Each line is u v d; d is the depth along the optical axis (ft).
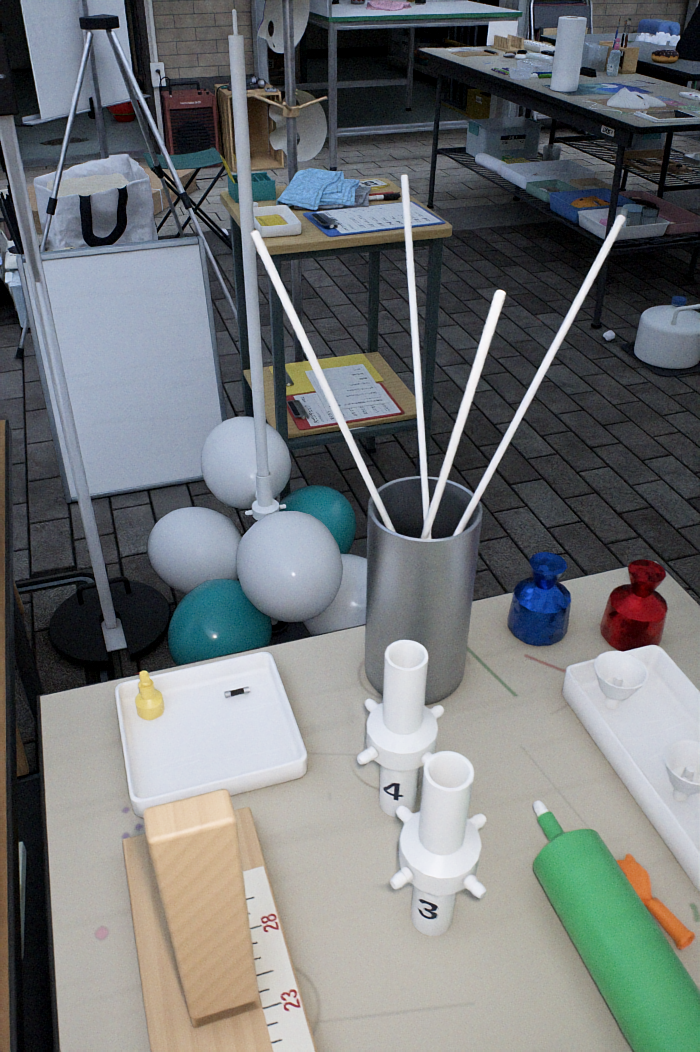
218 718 2.248
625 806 2.039
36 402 8.519
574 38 9.492
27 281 6.402
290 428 6.125
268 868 1.908
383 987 1.695
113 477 7.124
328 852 1.941
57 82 8.525
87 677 5.519
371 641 2.254
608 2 17.801
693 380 8.940
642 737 2.196
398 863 1.919
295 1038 1.573
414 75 24.936
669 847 1.933
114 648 5.699
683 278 11.389
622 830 1.986
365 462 7.614
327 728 2.234
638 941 1.599
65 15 8.356
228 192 6.104
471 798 2.059
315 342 9.672
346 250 5.352
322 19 14.640
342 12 14.983
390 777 1.938
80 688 2.344
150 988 1.647
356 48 27.956
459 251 12.206
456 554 2.008
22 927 3.705
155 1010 1.613
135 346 6.807
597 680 2.346
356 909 1.830
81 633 5.720
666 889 1.864
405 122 19.454
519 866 1.912
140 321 6.751
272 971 1.674
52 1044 3.349
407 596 2.070
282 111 6.896
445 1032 1.625
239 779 2.028
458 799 1.510
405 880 1.613
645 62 11.044
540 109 10.084
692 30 11.189
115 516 6.944
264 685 2.343
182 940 1.397
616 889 1.690
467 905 1.837
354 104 21.216
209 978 1.492
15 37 25.341
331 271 11.527
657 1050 1.472
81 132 18.663
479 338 9.771
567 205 10.296
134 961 1.735
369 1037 1.618
